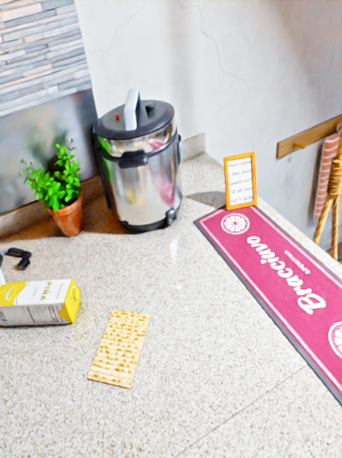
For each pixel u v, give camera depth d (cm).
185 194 115.1
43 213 116.3
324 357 64.3
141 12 103.4
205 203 109.2
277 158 158.7
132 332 76.2
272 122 147.3
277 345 68.2
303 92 147.5
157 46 110.2
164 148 90.4
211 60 121.1
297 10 127.7
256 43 126.2
